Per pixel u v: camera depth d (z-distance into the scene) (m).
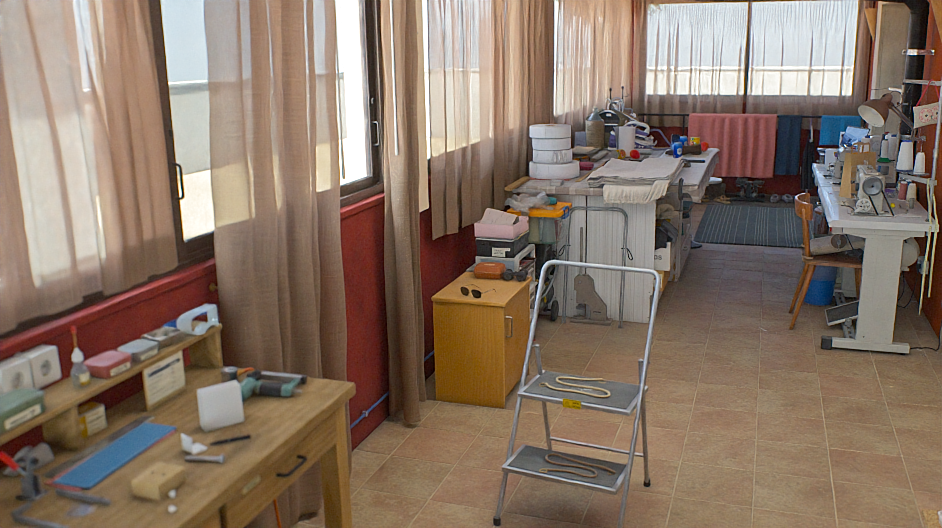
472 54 4.640
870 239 4.653
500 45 5.085
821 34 9.262
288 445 2.051
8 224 1.901
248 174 2.660
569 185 5.374
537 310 3.307
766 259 6.938
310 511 3.195
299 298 3.002
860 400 4.161
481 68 4.769
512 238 4.571
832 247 5.136
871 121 5.417
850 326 5.115
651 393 4.312
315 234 3.117
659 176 5.162
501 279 4.424
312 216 3.093
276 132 2.800
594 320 5.422
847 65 9.226
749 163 9.612
